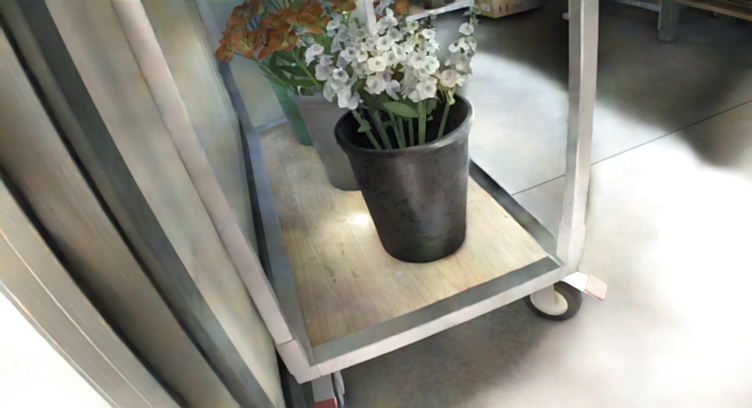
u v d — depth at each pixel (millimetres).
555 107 1613
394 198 747
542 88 1765
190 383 442
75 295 337
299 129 1324
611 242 1016
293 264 928
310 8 815
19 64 252
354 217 1015
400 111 674
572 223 703
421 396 820
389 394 838
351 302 807
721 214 988
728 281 832
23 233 297
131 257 347
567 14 550
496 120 1625
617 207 1107
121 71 466
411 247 823
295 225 1040
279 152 1368
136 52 403
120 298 364
